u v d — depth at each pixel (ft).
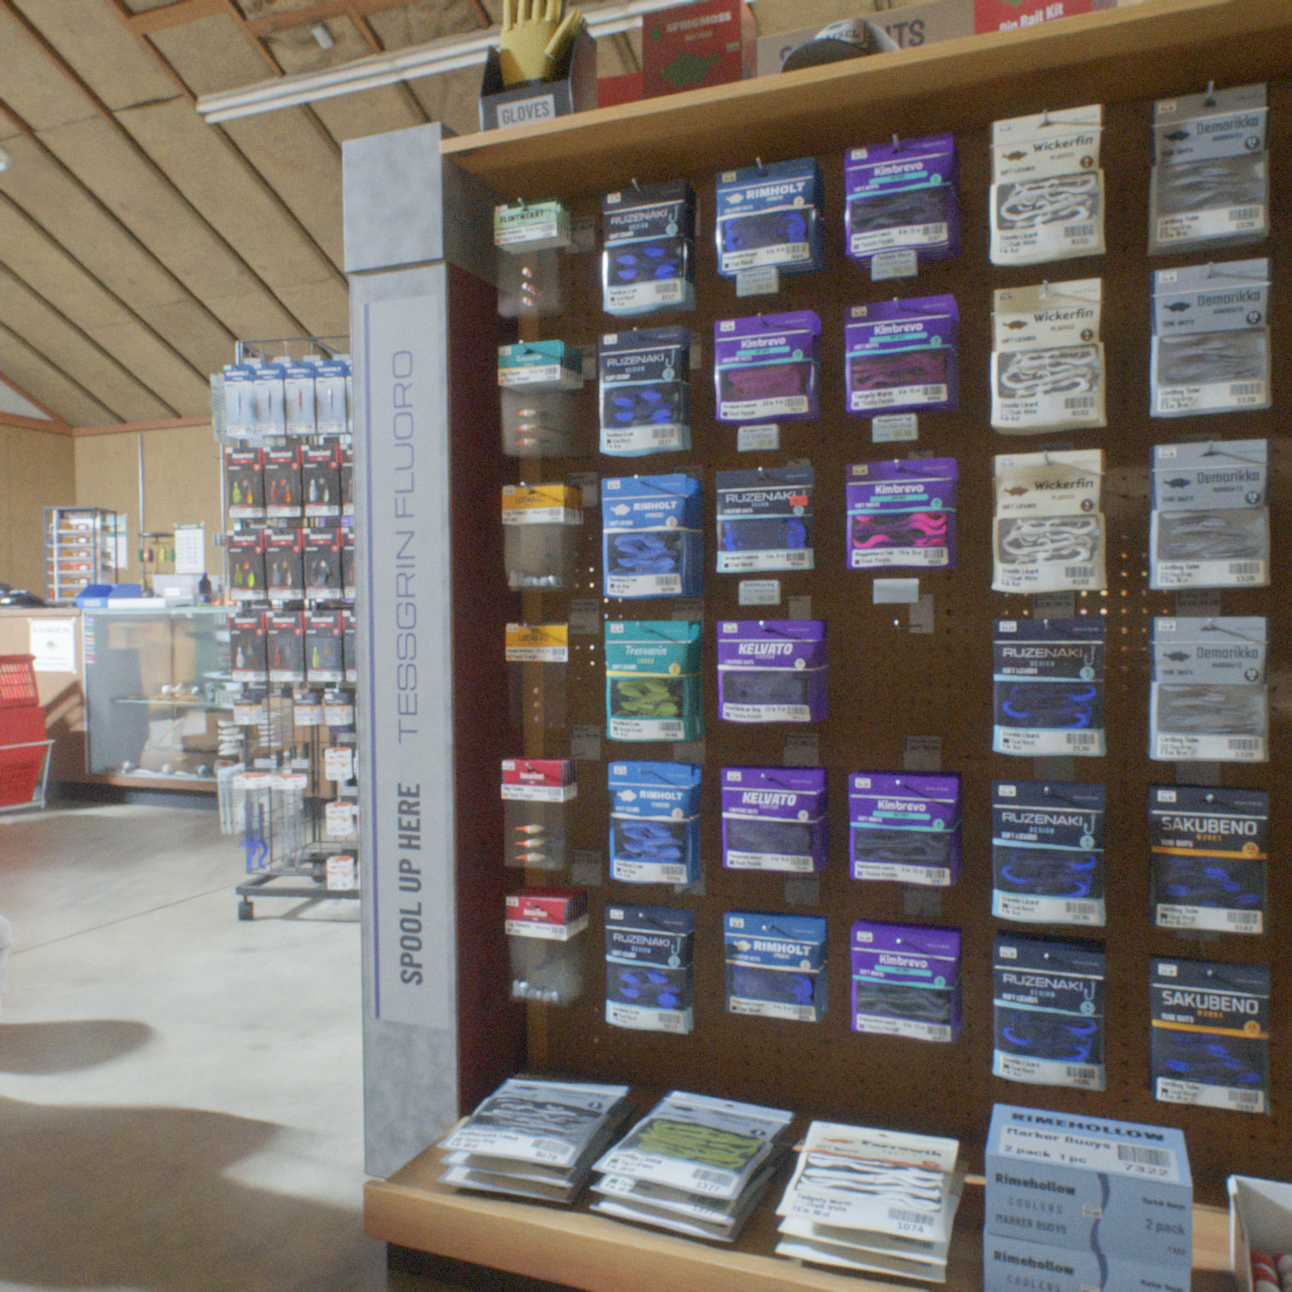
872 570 5.362
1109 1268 3.823
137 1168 5.866
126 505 30.058
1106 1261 3.826
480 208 5.769
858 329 4.755
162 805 17.062
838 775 5.449
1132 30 4.266
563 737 6.010
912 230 4.666
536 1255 4.466
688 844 5.168
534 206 5.323
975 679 5.194
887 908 5.375
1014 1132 4.123
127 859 13.376
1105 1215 3.825
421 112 18.732
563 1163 4.665
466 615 5.640
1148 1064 4.955
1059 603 5.043
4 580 28.776
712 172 5.603
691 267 5.201
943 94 4.780
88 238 23.119
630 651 5.230
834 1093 5.495
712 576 5.668
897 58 4.523
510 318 6.057
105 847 14.089
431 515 5.524
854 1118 5.461
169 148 20.441
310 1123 6.366
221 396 10.611
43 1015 8.143
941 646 5.248
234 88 18.889
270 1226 5.295
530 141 5.213
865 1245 4.165
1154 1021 4.383
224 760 16.376
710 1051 5.736
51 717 17.676
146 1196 5.581
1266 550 4.213
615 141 5.223
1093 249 4.454
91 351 27.012
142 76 19.054
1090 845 4.449
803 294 5.456
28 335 26.775
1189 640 4.342
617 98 6.090
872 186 4.724
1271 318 4.703
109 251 23.361
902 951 4.791
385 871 5.679
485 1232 4.553
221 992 8.603
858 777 4.825
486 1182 4.793
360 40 17.638
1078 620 4.511
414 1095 5.648
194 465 29.133
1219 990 4.297
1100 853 4.442
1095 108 4.386
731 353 4.965
